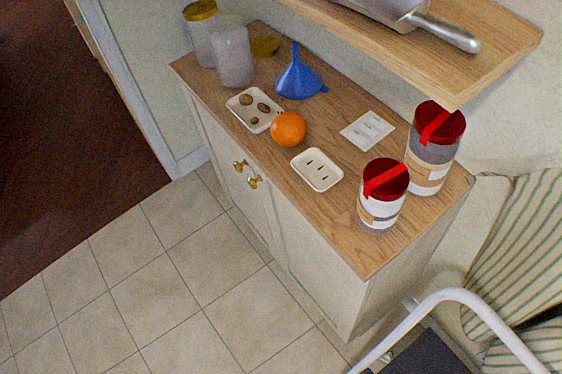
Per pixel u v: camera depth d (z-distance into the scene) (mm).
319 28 856
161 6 1188
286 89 849
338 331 1218
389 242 636
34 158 2102
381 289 807
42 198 1904
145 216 1756
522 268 610
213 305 1480
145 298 1521
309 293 1302
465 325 823
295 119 729
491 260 740
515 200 597
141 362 1363
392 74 739
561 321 503
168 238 1675
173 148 1712
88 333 1445
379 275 666
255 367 1324
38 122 2307
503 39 374
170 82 1451
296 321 1410
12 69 2870
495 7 417
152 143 1595
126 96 1349
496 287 698
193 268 1580
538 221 565
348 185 710
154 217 1746
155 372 1337
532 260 579
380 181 552
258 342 1378
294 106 841
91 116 2236
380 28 397
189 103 1125
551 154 491
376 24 402
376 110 810
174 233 1686
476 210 742
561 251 493
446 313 1131
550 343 520
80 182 1930
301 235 910
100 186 1895
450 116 558
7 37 3336
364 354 1306
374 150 749
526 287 586
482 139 619
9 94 2617
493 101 547
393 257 632
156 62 1343
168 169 1767
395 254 626
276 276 1525
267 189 899
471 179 659
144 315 1478
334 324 1233
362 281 681
